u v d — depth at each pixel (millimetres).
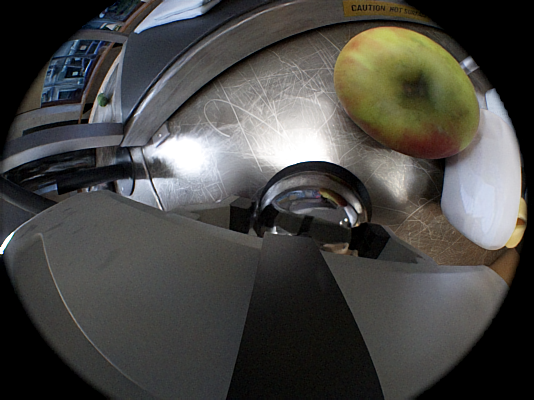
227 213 71
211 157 131
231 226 76
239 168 124
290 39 70
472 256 50
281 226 75
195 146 135
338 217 65
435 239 74
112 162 241
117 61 170
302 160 103
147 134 141
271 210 79
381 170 83
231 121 114
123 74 95
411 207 80
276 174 111
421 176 71
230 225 76
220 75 102
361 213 74
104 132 96
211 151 130
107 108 217
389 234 59
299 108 92
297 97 89
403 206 82
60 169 199
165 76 77
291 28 55
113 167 188
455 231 62
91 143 90
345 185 79
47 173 154
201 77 93
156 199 189
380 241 58
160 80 80
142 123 116
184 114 129
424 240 79
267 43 71
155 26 56
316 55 70
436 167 63
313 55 71
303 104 90
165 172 164
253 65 90
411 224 82
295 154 104
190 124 130
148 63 75
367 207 91
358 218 67
